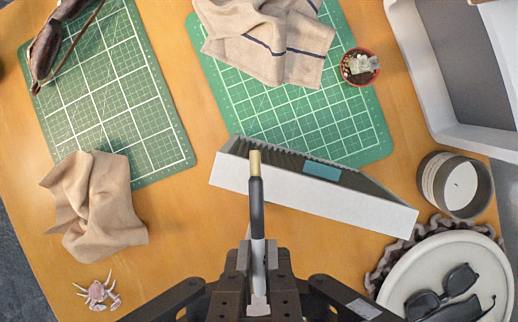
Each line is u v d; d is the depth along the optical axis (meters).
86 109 0.578
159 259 0.624
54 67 0.566
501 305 0.587
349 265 0.618
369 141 0.578
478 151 0.429
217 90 0.569
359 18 0.545
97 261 0.628
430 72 0.543
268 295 0.206
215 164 0.355
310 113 0.572
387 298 0.571
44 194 0.609
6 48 0.562
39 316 1.478
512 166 0.566
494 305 0.584
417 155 0.582
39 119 0.582
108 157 0.570
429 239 0.559
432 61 0.540
